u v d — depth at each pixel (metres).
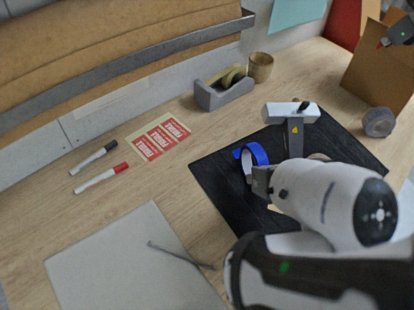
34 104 0.297
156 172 0.578
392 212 0.209
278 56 0.943
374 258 0.122
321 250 0.249
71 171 0.547
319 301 0.141
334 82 0.859
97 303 0.388
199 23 0.420
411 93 0.651
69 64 0.313
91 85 0.346
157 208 0.520
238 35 0.500
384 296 0.100
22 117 0.294
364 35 0.670
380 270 0.109
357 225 0.201
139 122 0.677
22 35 0.264
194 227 0.498
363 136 0.690
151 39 0.378
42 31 0.277
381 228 0.203
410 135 0.710
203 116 0.703
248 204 0.533
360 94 0.799
